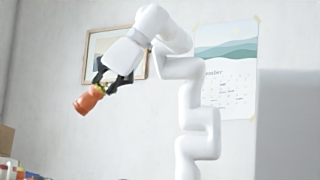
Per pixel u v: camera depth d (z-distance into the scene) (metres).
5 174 1.806
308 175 0.916
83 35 3.319
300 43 2.715
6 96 3.475
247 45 2.833
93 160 3.083
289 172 0.921
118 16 3.237
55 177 3.169
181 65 2.396
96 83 2.012
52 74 3.354
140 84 3.063
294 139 0.932
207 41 2.939
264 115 0.950
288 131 0.937
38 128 3.305
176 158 2.447
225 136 2.774
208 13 2.979
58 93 3.300
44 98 3.338
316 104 0.940
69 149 3.171
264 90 0.960
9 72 3.511
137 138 2.993
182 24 3.034
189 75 2.399
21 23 3.564
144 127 2.989
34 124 3.326
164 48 2.346
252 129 2.720
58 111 3.269
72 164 3.139
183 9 3.054
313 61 2.665
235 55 2.849
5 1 3.534
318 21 2.700
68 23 3.391
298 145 0.929
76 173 3.113
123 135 3.035
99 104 3.153
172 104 2.947
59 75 3.328
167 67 2.410
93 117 3.150
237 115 2.769
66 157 3.168
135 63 2.003
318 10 2.713
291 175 0.920
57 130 3.240
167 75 2.419
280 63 2.736
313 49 2.679
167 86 2.986
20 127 3.368
